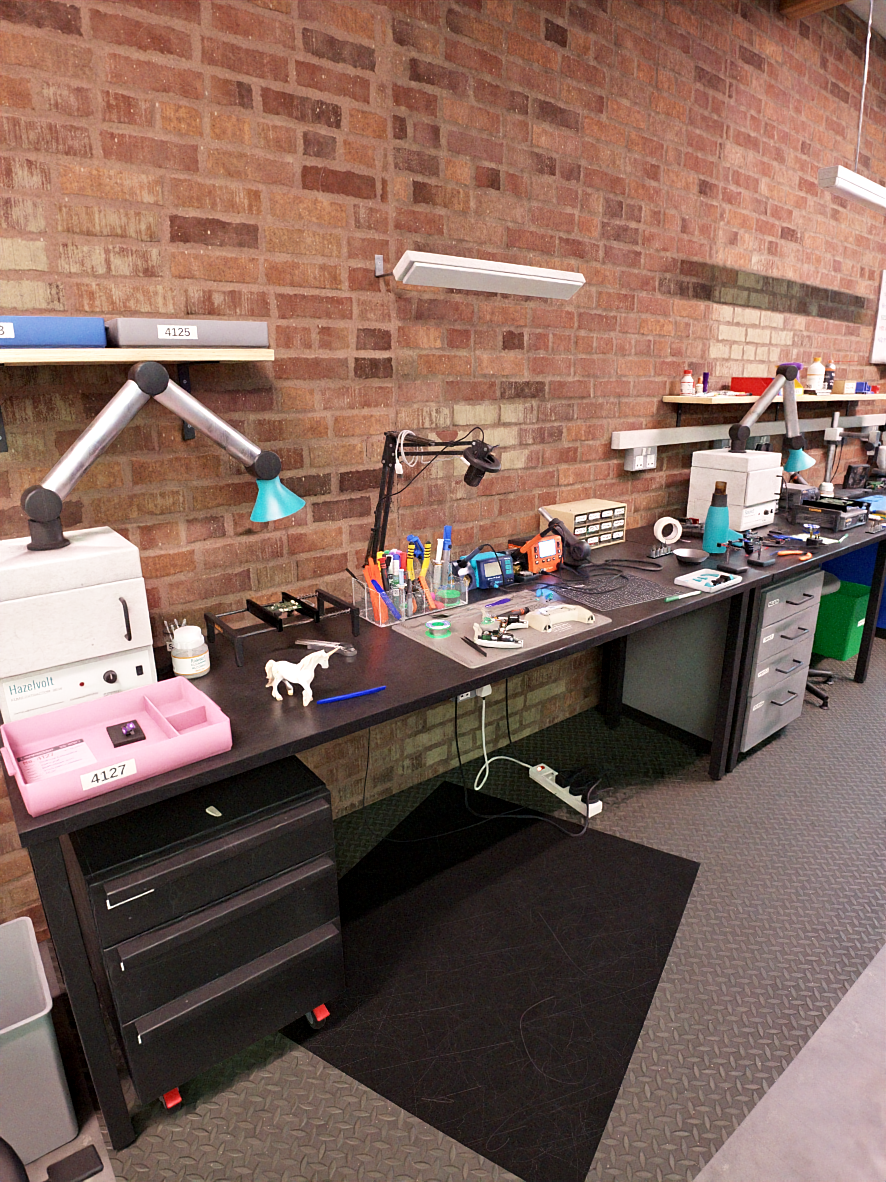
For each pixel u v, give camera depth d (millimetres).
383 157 1703
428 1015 1433
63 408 1395
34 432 1373
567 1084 1279
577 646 1525
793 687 2467
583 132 2089
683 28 2259
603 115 2124
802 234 3023
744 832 2015
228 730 1072
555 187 2073
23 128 1235
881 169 3375
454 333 1964
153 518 1564
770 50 2585
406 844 1983
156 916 1069
